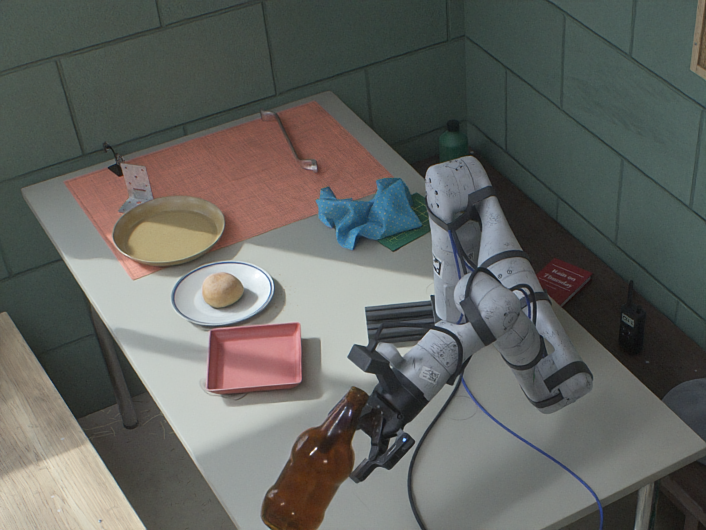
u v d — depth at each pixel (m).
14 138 2.756
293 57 3.014
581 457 2.197
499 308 1.790
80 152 2.864
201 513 3.101
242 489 2.153
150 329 2.455
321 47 3.039
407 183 2.801
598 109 2.848
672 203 2.744
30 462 2.607
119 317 2.482
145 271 2.584
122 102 2.843
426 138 3.397
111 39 2.736
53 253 2.989
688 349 2.833
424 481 2.161
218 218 2.684
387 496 2.138
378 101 3.233
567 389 2.068
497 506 2.119
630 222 2.924
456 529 2.084
